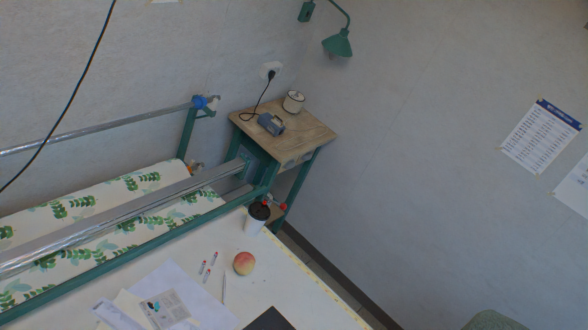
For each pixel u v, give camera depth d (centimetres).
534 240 215.9
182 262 167.1
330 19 249.1
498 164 216.2
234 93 237.4
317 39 257.8
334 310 175.2
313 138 253.4
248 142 253.8
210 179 190.9
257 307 164.1
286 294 172.9
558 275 213.6
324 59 258.8
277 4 216.6
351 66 249.5
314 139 253.8
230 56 215.3
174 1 169.3
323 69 261.1
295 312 168.2
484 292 239.2
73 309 139.9
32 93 149.6
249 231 186.0
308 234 305.2
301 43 255.1
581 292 209.3
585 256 204.0
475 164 223.0
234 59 219.1
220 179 198.2
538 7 188.0
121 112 185.6
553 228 209.1
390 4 226.2
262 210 182.4
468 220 233.4
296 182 286.2
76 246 156.4
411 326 274.7
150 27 168.9
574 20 181.6
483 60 207.1
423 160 239.3
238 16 201.4
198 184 186.1
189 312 152.9
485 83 209.4
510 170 213.6
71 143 176.1
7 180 164.4
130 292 150.8
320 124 268.3
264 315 162.1
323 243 299.3
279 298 170.4
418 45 223.5
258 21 214.1
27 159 165.2
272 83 259.4
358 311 288.9
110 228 166.7
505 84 204.3
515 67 199.8
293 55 256.9
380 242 271.1
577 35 182.4
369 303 289.3
